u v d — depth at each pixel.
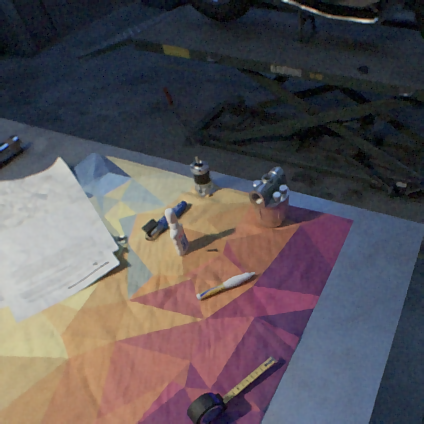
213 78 3.103
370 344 0.621
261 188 0.690
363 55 1.877
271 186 0.705
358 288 0.690
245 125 2.669
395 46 1.942
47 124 2.682
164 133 2.609
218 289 0.672
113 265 0.701
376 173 2.265
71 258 0.731
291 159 2.352
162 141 2.550
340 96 2.918
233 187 0.866
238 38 2.008
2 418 0.548
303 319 0.648
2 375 0.588
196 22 2.146
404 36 2.021
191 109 2.804
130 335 0.630
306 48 1.929
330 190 2.235
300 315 0.653
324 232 0.776
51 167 0.902
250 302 0.670
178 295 0.680
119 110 2.797
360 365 0.598
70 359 0.604
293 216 0.806
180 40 1.993
